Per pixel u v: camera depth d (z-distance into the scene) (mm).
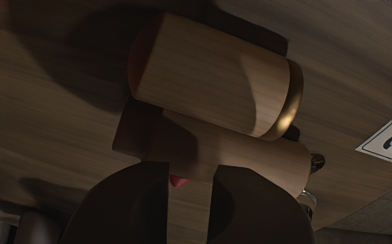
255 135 150
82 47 172
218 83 130
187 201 315
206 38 131
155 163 148
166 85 129
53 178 317
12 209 449
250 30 152
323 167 242
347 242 2324
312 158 233
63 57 179
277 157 188
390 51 147
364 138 207
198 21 152
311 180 259
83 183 314
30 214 408
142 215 111
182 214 345
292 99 137
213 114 139
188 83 129
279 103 136
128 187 111
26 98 214
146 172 131
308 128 205
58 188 337
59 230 429
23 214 413
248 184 123
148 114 176
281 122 140
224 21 150
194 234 399
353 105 183
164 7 147
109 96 202
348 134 206
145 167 139
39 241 391
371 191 269
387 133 199
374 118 190
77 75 190
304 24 145
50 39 168
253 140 187
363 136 206
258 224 91
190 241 426
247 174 138
